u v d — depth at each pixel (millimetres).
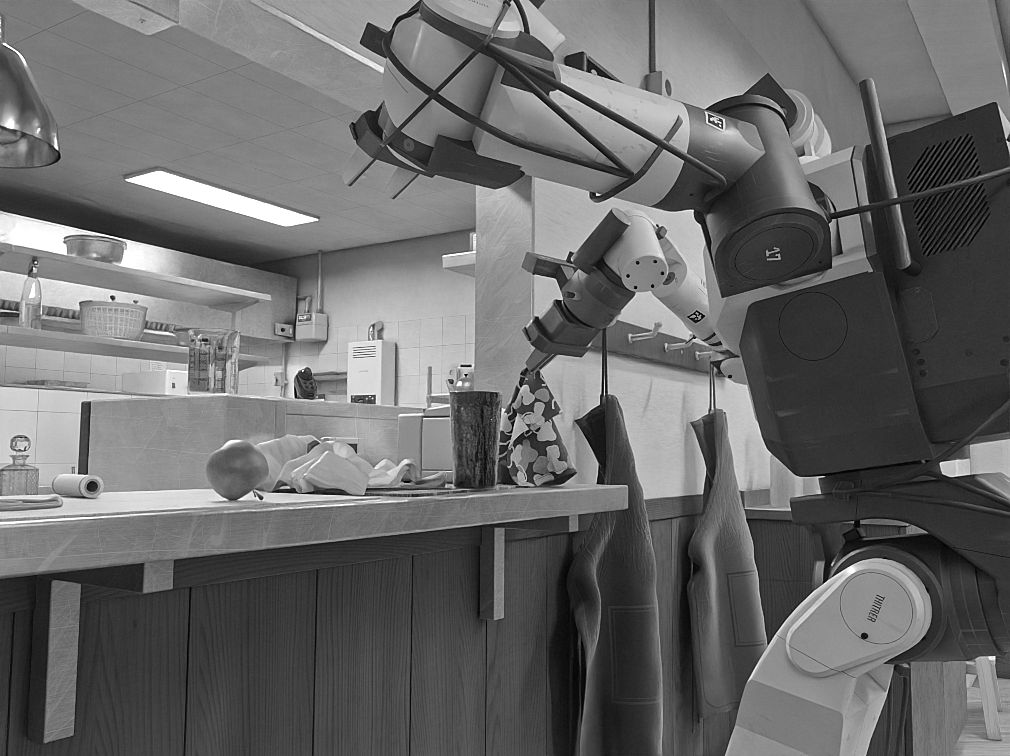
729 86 2654
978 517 798
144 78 3721
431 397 5684
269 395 7164
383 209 5703
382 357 6328
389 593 1289
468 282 6161
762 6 2973
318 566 1165
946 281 798
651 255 1200
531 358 1387
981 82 3796
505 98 662
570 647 1657
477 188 1730
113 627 926
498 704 1511
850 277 822
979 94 3922
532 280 1649
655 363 2115
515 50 654
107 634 920
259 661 1085
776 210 707
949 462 3973
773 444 905
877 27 3649
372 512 967
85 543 691
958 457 890
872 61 3964
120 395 3748
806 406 860
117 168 4913
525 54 656
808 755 889
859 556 858
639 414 2028
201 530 781
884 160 800
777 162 740
